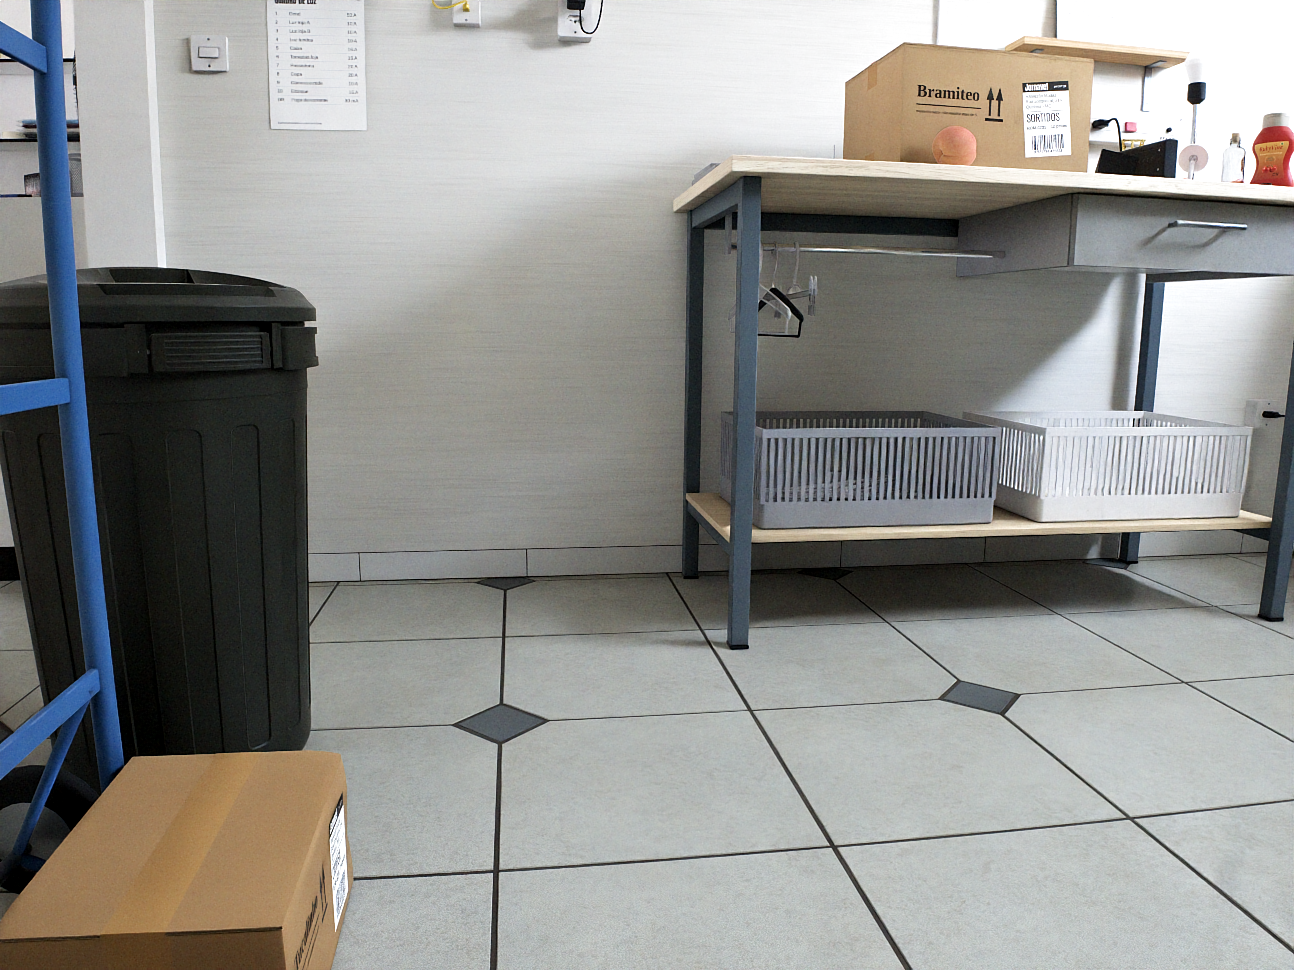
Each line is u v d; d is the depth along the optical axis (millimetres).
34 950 642
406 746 1325
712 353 2196
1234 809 1143
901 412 2158
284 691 1193
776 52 2089
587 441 2193
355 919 930
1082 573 2291
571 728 1393
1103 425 2237
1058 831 1102
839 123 2138
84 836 774
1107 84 2208
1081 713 1448
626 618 1922
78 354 839
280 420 1131
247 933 665
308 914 756
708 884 1000
